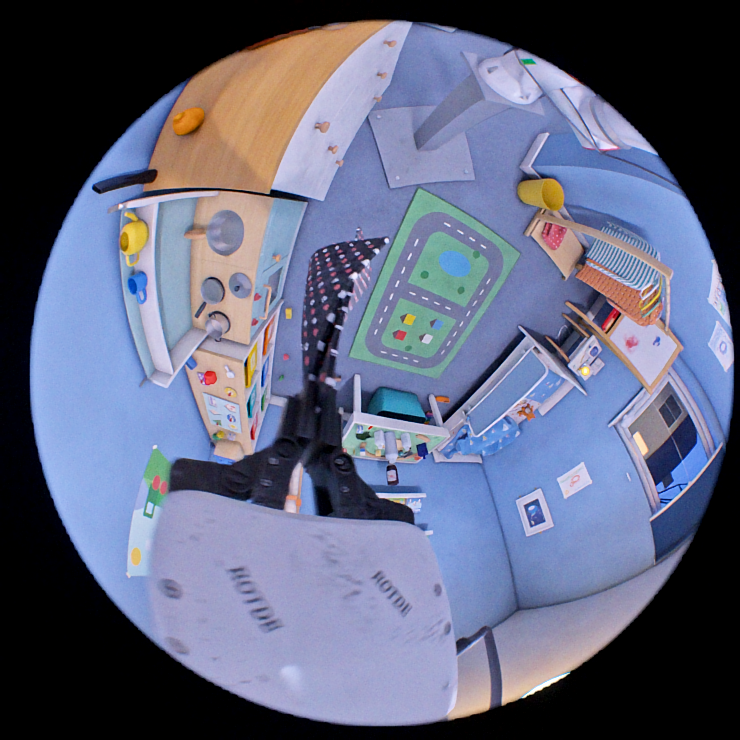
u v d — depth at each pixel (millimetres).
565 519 1062
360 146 618
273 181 253
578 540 839
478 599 968
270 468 63
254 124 140
